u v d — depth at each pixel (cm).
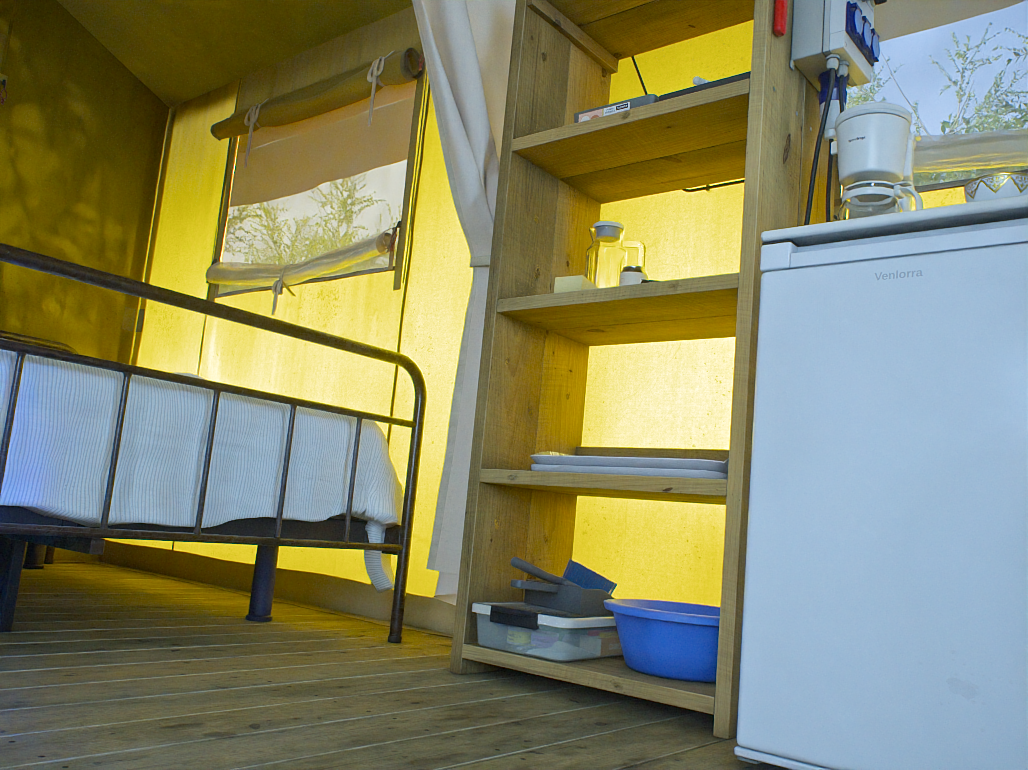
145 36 379.7
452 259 282.1
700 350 221.2
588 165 214.8
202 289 373.5
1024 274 120.7
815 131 190.9
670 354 226.4
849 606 127.7
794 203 181.2
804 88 187.1
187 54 381.0
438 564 215.9
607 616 191.6
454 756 127.0
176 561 350.3
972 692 116.1
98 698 141.8
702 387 219.1
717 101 177.7
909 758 119.5
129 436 183.4
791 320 140.6
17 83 367.7
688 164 208.9
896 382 128.9
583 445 238.1
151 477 187.3
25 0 370.7
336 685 169.5
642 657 173.8
